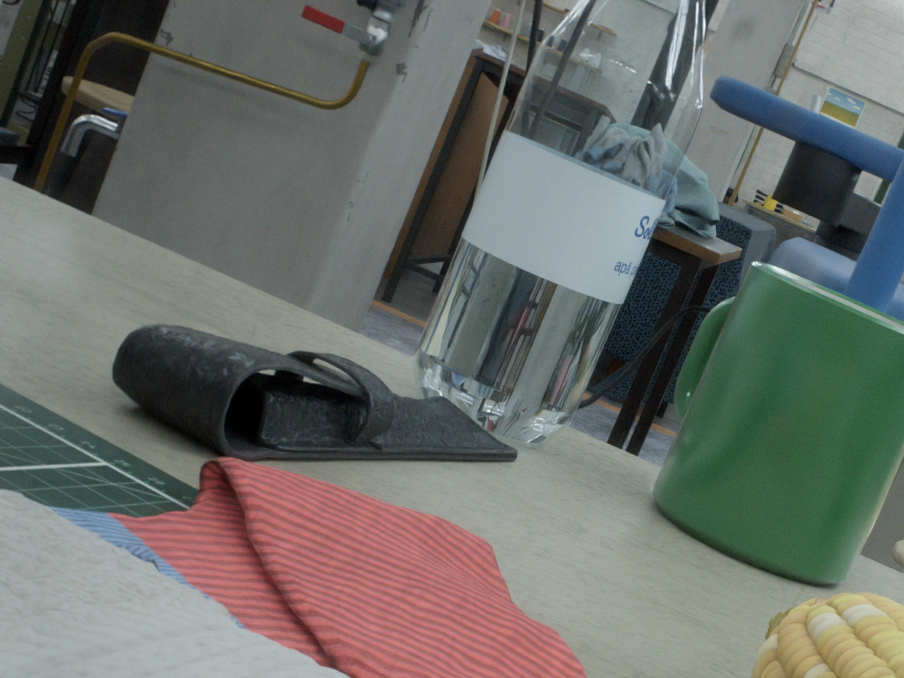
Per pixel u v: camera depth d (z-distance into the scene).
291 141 2.429
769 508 0.608
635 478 0.680
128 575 0.268
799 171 2.931
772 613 0.559
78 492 0.378
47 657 0.227
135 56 4.102
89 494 0.380
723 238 6.504
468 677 0.351
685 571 0.564
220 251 2.458
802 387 0.601
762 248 8.081
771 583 0.601
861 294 0.842
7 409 0.414
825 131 2.916
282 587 0.354
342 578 0.368
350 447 0.515
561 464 0.646
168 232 2.460
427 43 2.458
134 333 0.463
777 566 0.613
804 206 2.928
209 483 0.409
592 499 0.610
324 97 2.417
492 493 0.556
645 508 0.633
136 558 0.280
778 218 12.072
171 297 0.639
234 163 2.439
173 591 0.276
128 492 0.393
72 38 4.079
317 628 0.339
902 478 2.985
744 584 0.582
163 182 2.450
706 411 0.621
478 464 0.587
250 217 2.448
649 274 6.537
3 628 0.226
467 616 0.378
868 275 0.841
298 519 0.387
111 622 0.246
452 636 0.365
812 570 0.618
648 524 0.609
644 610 0.497
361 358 0.680
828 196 2.930
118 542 0.347
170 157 2.445
